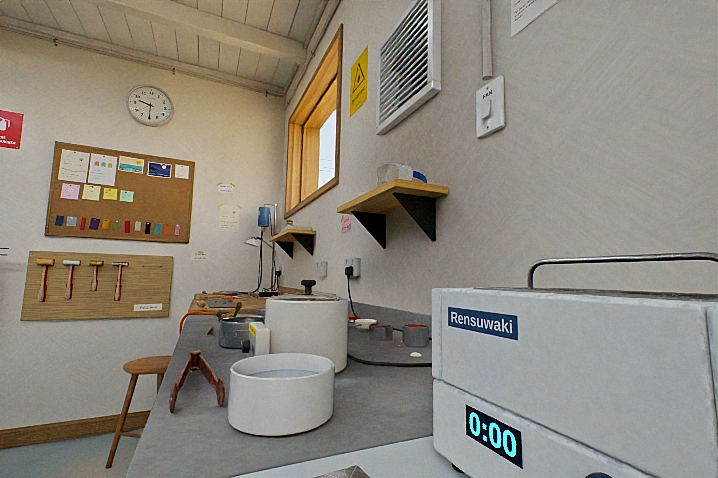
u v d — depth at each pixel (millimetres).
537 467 207
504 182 727
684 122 461
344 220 1553
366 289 1303
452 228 870
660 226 476
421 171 1014
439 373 295
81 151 2368
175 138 2622
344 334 571
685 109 461
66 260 2262
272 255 2712
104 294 2345
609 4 559
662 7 493
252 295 2254
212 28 2165
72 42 2414
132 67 2548
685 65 464
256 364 425
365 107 1420
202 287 2608
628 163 517
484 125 773
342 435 340
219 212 2704
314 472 275
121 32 2372
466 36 870
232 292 2508
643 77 507
